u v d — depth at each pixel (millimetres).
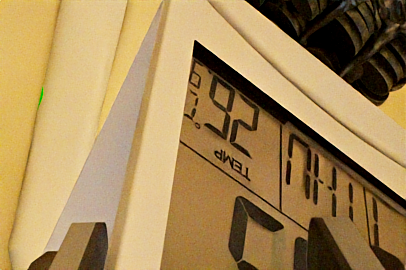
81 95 270
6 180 281
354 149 152
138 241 99
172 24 135
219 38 143
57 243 175
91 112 272
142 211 102
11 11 290
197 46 138
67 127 268
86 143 271
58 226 173
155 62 127
